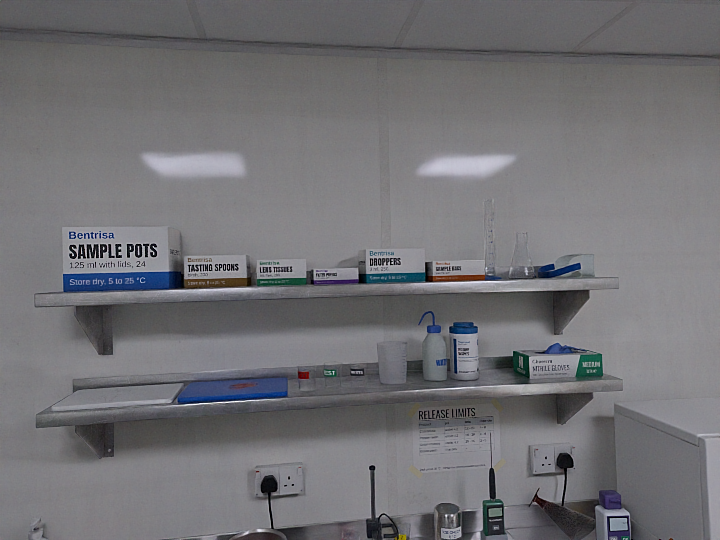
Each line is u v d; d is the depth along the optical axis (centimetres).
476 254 176.7
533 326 179.4
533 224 179.8
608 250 183.8
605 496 155.8
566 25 159.9
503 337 177.8
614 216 184.2
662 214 186.9
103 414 136.1
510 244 178.5
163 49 162.6
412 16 150.8
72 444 157.6
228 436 164.2
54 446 156.9
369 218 171.5
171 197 162.4
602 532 155.1
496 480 176.8
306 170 168.6
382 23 154.7
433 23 155.6
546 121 180.9
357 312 170.6
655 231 186.4
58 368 157.2
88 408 137.3
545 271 175.6
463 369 158.7
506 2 145.0
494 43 170.6
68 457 157.4
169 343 161.9
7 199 155.8
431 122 174.9
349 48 169.9
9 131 156.1
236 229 165.2
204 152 164.0
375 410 171.1
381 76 172.5
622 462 168.9
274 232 166.9
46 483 156.5
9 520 155.0
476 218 176.9
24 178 156.5
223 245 164.6
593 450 182.0
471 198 176.7
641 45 176.6
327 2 142.2
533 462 175.4
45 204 157.2
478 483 175.9
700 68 189.5
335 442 169.0
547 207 180.6
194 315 163.0
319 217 169.1
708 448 136.4
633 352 184.7
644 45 176.8
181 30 156.8
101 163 159.6
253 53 166.6
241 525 164.5
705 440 136.4
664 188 187.1
